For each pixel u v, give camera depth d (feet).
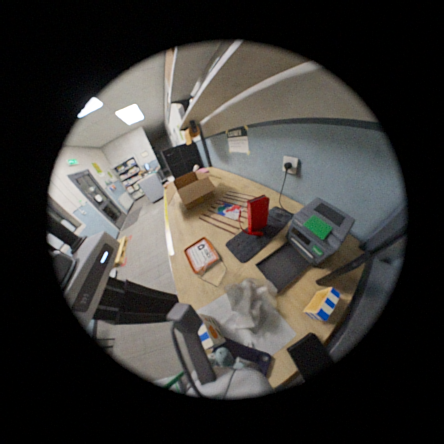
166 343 1.965
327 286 0.701
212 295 0.925
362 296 0.482
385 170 0.397
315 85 0.478
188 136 2.614
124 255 5.214
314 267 0.883
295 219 0.932
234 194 2.236
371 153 0.452
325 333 0.429
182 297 0.935
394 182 0.355
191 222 1.836
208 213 1.918
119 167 9.623
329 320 0.489
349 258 0.787
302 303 0.682
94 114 2.538
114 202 8.105
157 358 1.550
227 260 1.199
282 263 1.015
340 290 0.621
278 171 1.754
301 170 1.335
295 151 1.240
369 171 0.541
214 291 0.954
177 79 1.222
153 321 1.158
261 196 1.114
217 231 1.565
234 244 1.328
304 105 0.722
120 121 5.122
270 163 1.810
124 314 0.791
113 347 1.473
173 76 1.086
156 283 3.708
